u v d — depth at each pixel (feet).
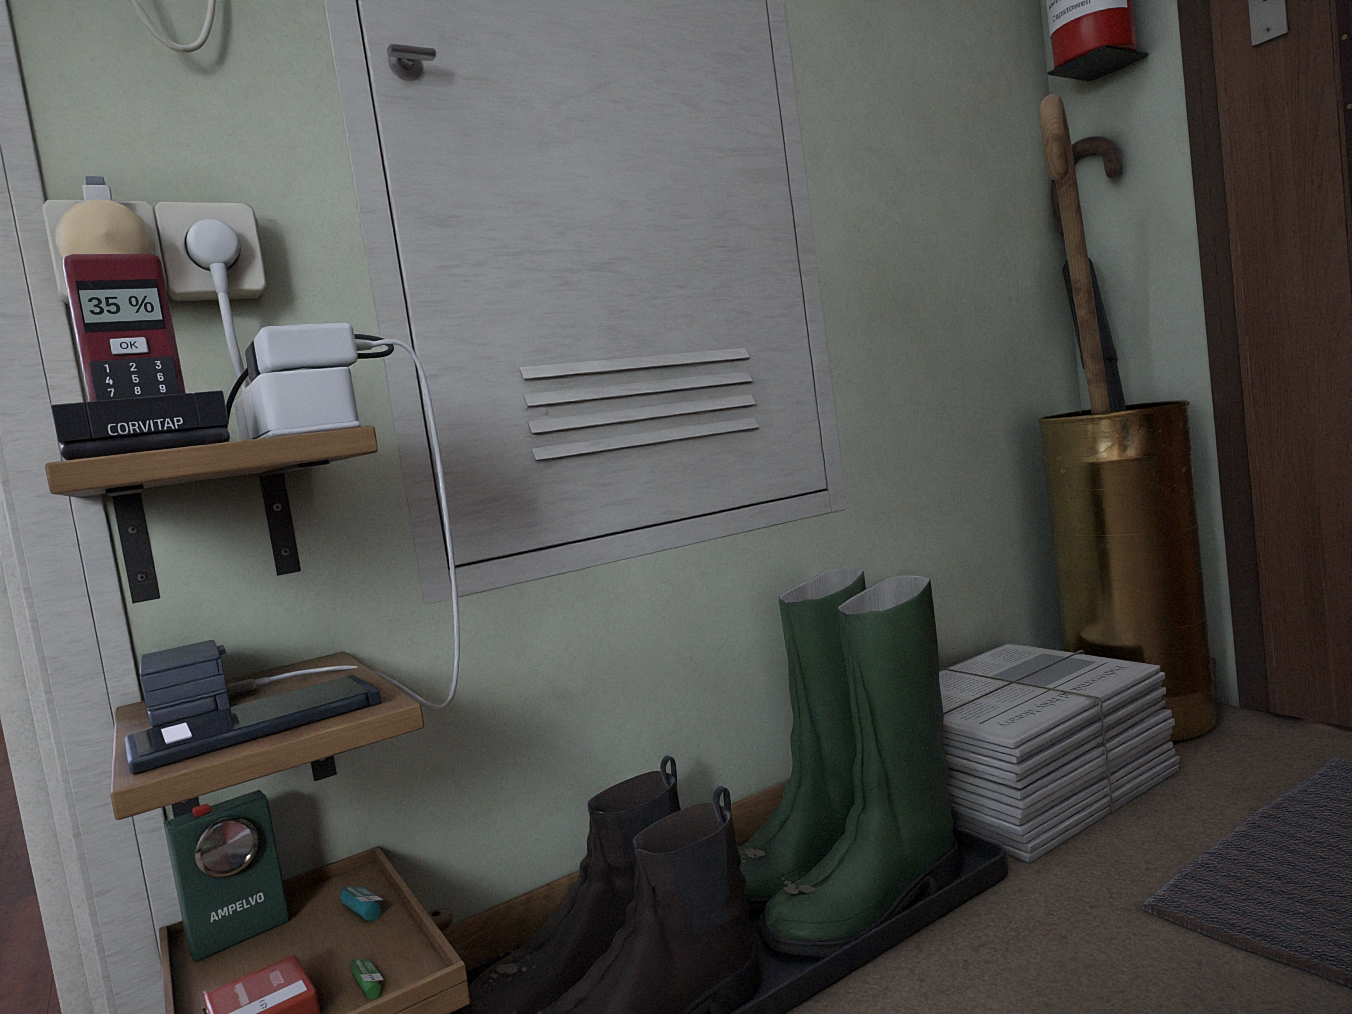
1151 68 4.060
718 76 3.364
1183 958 2.493
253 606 2.491
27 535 2.204
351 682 2.079
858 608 3.084
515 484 2.910
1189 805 3.336
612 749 3.109
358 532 2.647
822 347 3.648
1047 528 4.462
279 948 2.237
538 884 2.954
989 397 4.225
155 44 2.371
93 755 2.276
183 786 1.689
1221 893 2.732
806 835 3.137
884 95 3.856
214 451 1.721
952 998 2.461
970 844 3.181
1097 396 3.804
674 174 3.254
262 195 2.511
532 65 2.951
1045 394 4.460
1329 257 3.543
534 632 2.951
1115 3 3.885
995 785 3.168
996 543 4.247
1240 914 2.617
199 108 2.427
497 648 2.881
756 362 3.455
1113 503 3.840
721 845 2.500
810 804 3.183
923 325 3.981
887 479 3.852
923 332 3.980
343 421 1.880
